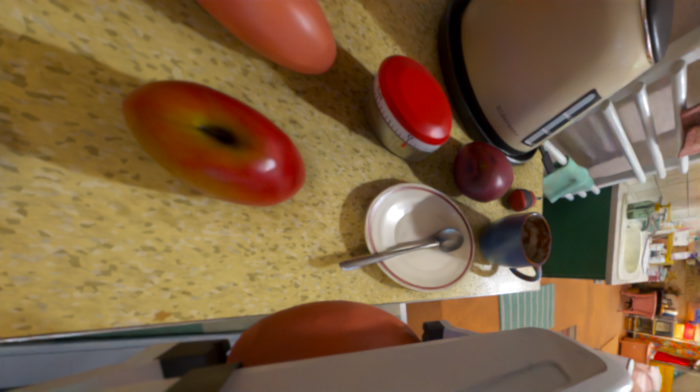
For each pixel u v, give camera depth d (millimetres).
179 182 129
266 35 125
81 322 112
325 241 183
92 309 114
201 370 51
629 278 1145
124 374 58
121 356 451
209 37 132
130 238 120
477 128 269
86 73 107
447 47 227
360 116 193
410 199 226
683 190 998
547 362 90
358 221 199
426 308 1117
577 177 684
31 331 104
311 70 148
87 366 426
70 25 104
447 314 1219
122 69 114
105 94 111
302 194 170
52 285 106
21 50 97
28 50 98
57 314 108
